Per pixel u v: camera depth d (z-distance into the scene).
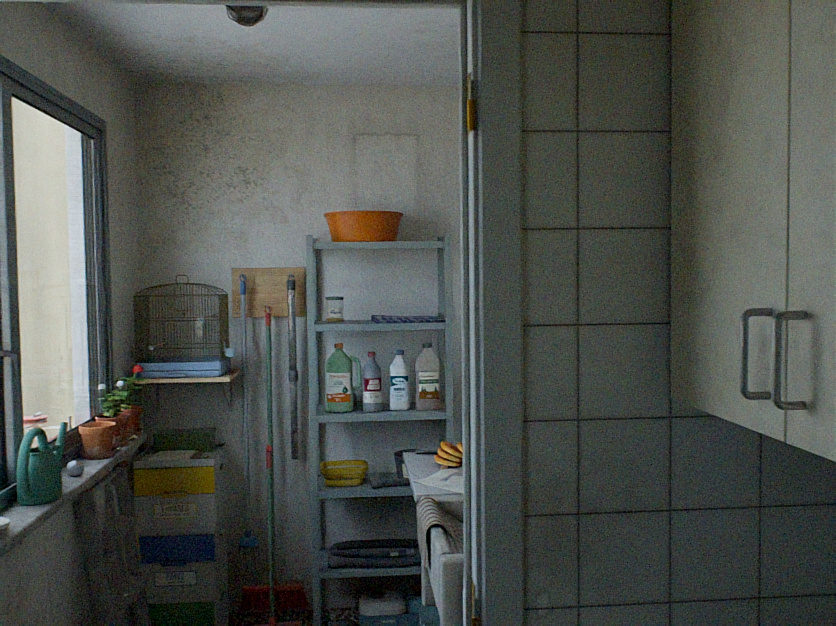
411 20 2.674
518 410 1.236
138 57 3.084
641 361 1.264
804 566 1.305
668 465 1.276
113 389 3.085
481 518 1.247
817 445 0.860
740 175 1.019
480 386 1.237
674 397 1.238
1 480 2.184
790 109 0.902
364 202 3.595
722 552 1.291
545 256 1.242
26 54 2.326
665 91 1.247
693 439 1.278
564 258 1.245
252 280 3.546
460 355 3.667
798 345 0.893
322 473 3.636
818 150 0.849
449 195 3.628
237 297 3.543
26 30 2.329
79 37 2.792
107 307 3.037
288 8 2.540
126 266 3.335
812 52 0.858
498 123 1.212
